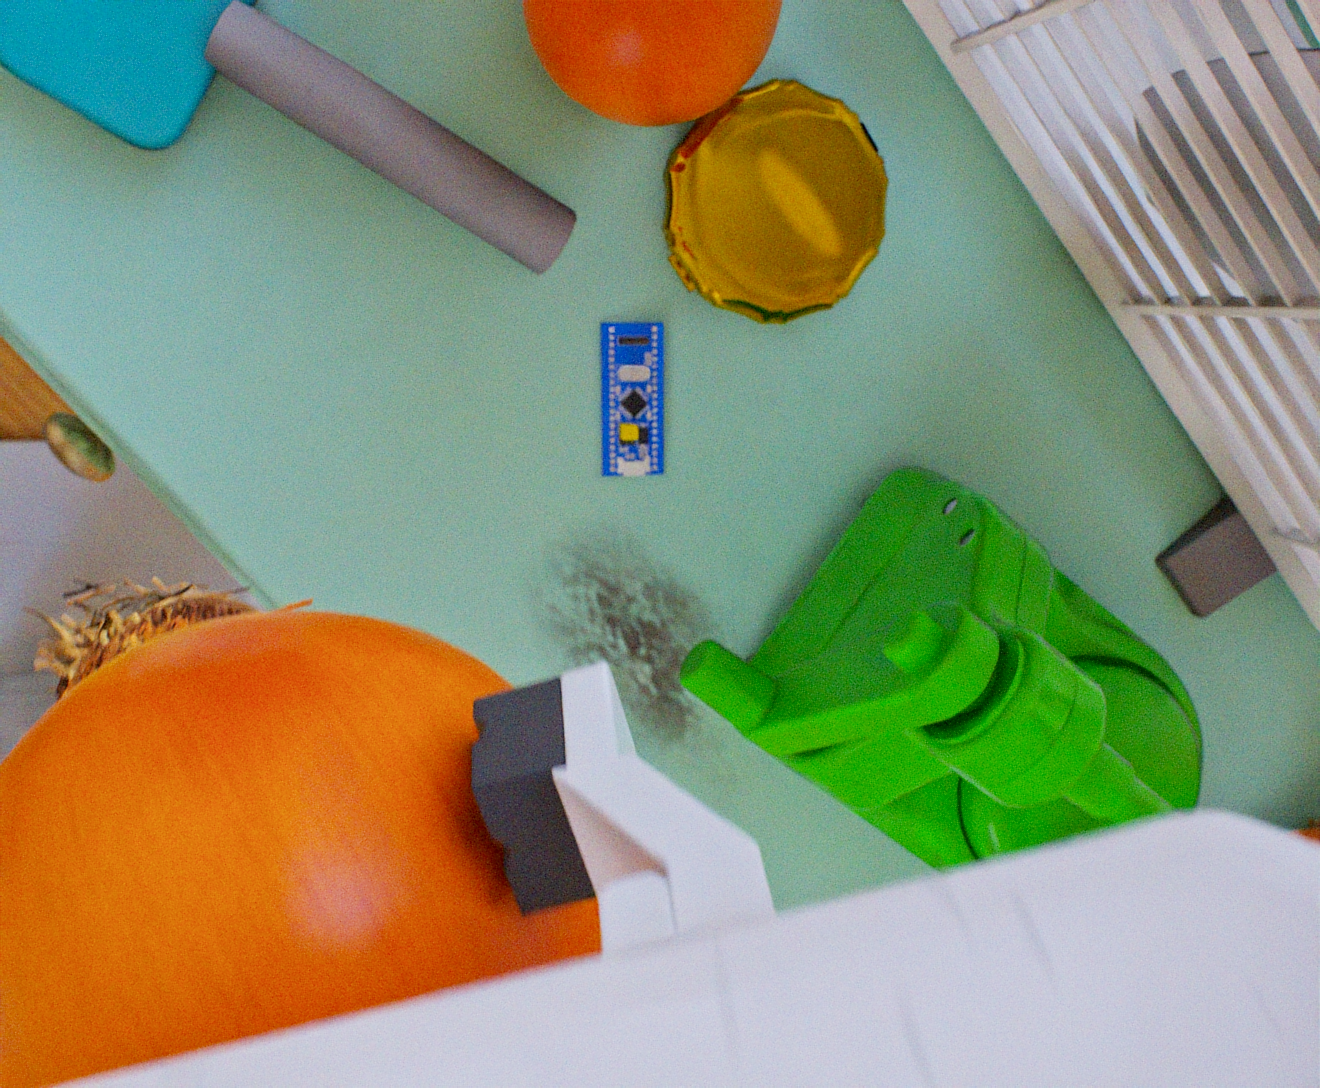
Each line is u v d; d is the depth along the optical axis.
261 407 0.430
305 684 0.137
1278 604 0.530
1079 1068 0.075
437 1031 0.089
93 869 0.124
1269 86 0.354
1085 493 0.502
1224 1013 0.076
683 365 0.459
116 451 0.439
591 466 0.458
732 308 0.448
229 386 0.427
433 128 0.401
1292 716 0.541
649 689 0.477
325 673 0.140
